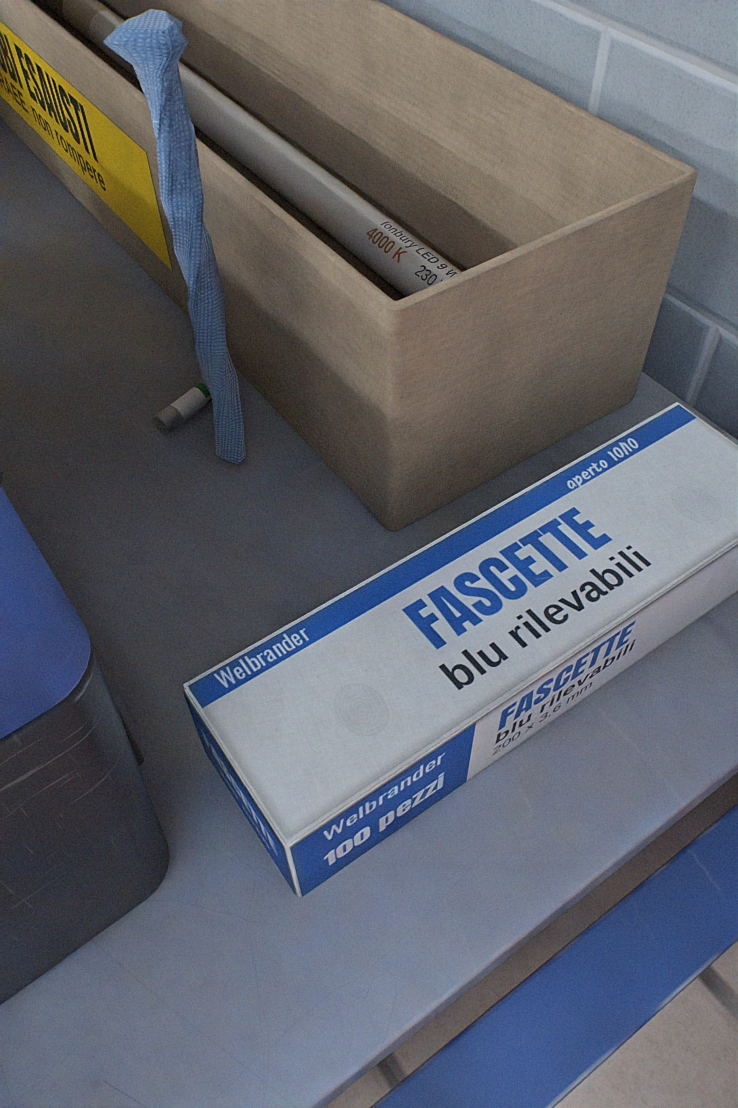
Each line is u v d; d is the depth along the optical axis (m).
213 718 0.256
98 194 0.477
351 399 0.327
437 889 0.268
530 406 0.354
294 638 0.273
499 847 0.276
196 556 0.352
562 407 0.369
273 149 0.499
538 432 0.371
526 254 0.291
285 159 0.492
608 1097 0.391
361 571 0.345
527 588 0.283
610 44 0.391
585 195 0.367
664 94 0.380
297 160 0.489
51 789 0.188
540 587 0.283
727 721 0.302
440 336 0.292
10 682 0.158
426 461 0.336
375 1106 0.247
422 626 0.274
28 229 0.504
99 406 0.409
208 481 0.377
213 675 0.265
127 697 0.312
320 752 0.248
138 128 0.380
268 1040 0.244
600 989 0.264
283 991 0.251
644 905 0.279
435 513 0.364
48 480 0.380
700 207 0.391
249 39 0.537
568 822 0.281
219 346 0.331
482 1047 0.255
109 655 0.323
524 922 0.262
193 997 0.251
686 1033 0.406
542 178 0.383
